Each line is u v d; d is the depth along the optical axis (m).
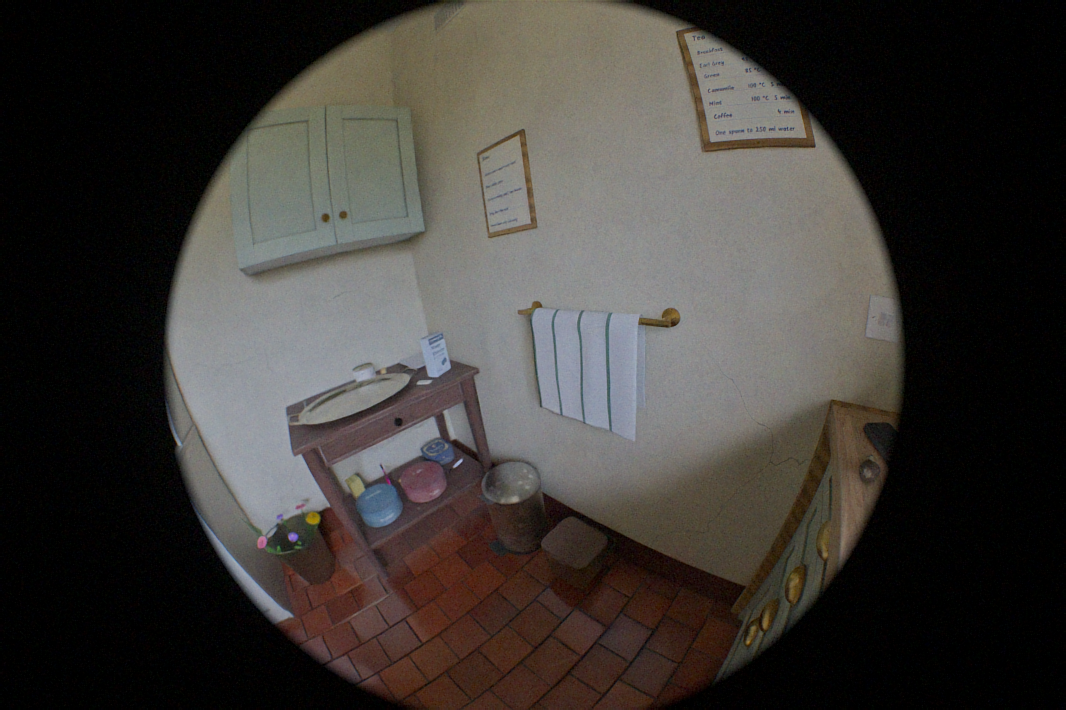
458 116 0.936
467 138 0.948
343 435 0.940
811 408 0.503
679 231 0.607
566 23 0.526
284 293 1.086
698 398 0.708
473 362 1.413
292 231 0.859
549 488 1.328
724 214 0.524
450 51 0.826
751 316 0.557
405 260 1.496
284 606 0.782
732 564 0.748
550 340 0.880
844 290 0.393
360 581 1.063
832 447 0.374
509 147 0.824
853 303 0.385
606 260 0.766
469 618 0.924
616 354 0.739
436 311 1.513
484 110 0.846
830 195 0.351
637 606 0.895
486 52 0.731
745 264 0.531
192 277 0.743
